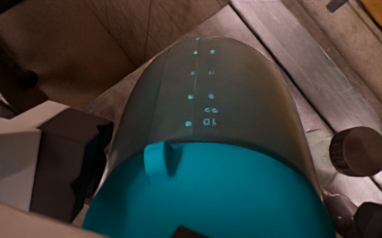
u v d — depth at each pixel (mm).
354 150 244
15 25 1292
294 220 69
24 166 63
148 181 71
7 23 1289
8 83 1254
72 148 64
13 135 59
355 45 376
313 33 394
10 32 1285
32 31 1298
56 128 65
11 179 62
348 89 398
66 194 67
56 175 66
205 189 67
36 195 68
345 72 392
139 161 79
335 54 394
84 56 1312
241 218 64
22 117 65
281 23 420
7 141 58
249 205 66
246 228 63
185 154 75
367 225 73
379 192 471
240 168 72
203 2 587
